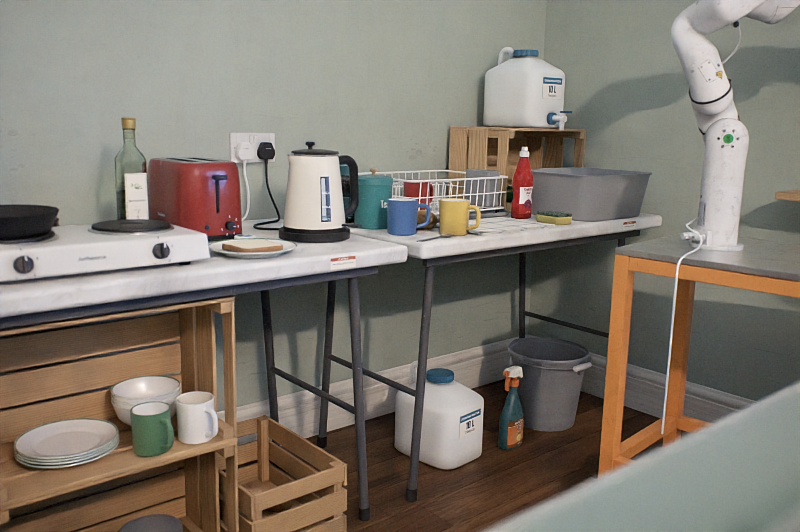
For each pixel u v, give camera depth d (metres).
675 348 2.174
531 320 3.176
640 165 2.708
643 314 2.763
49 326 1.389
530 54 2.607
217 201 1.814
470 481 2.225
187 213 1.788
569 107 2.916
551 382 2.536
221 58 2.117
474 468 2.309
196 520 1.893
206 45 2.083
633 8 2.665
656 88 2.630
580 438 2.545
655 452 0.634
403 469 2.292
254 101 2.204
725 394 2.546
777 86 2.322
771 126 2.348
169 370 1.847
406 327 2.737
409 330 2.749
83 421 1.667
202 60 2.082
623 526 0.506
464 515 2.034
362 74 2.436
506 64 2.631
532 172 2.448
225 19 2.107
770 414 0.709
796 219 2.320
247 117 2.197
